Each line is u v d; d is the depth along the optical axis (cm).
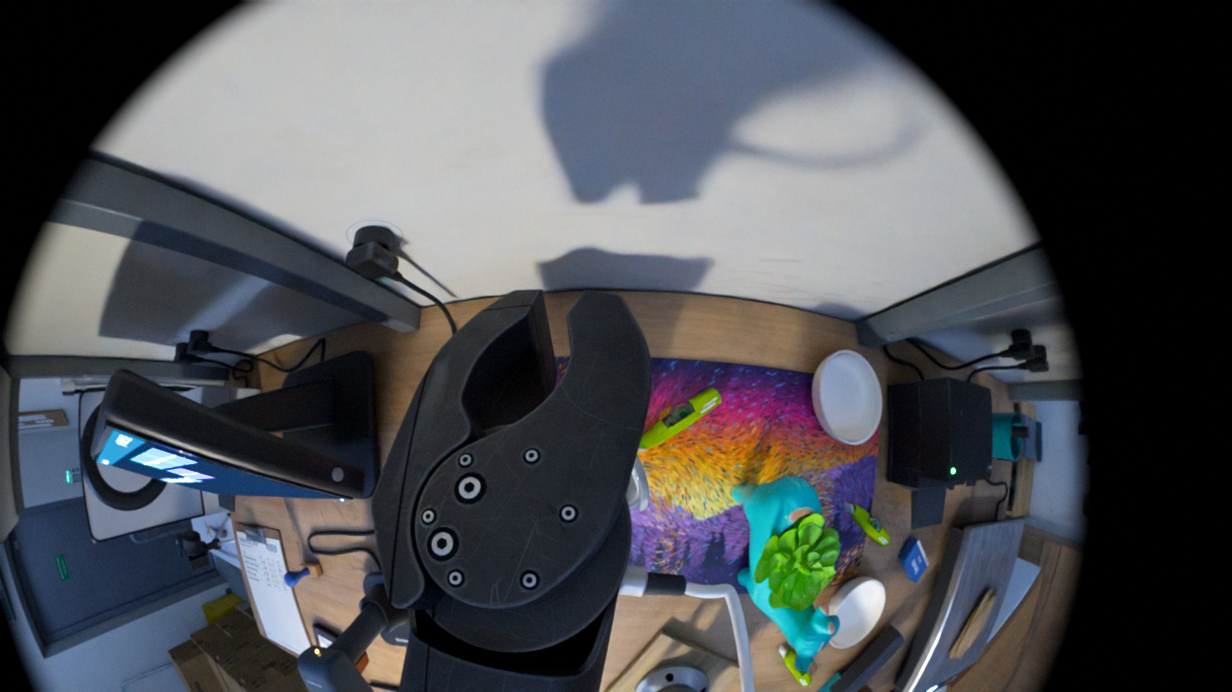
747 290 28.1
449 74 6.8
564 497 7.3
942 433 16.5
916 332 16.8
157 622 115.7
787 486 23.1
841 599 27.2
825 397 28.0
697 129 9.4
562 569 6.7
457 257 26.3
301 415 34.2
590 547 6.8
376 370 40.5
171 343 27.6
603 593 7.5
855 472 28.5
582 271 29.7
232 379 49.6
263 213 13.0
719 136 9.4
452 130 10.7
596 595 7.5
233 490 27.4
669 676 34.5
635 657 37.4
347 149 10.3
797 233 15.7
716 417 32.3
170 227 6.8
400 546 7.4
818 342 28.1
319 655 27.3
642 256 25.4
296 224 15.8
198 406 12.3
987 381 17.6
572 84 7.8
